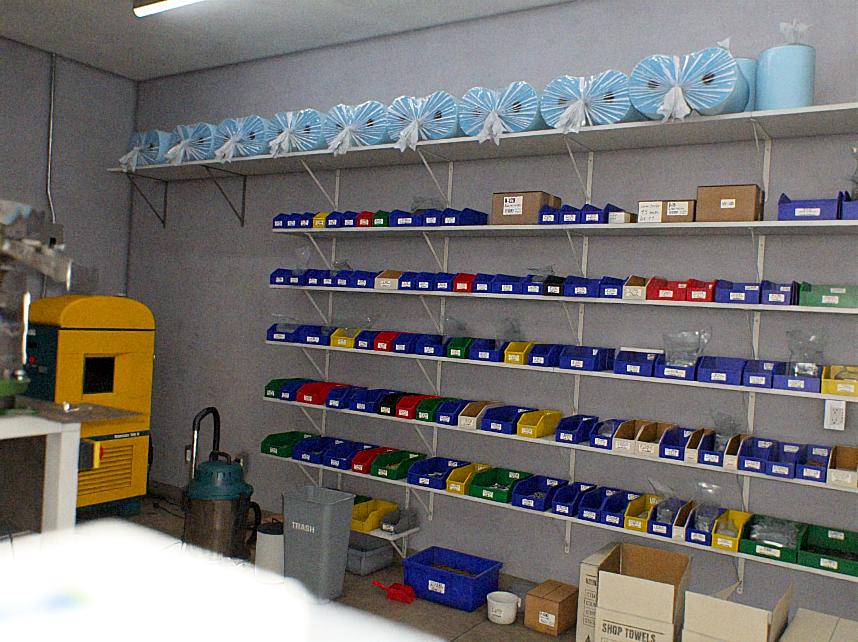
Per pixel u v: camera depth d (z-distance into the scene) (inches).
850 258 122.85
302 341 171.07
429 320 166.81
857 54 122.96
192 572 12.75
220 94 205.11
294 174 189.68
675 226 126.49
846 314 120.76
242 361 198.21
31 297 201.62
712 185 124.32
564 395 149.19
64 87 206.04
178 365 211.96
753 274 130.78
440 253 165.64
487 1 152.71
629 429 138.30
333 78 183.44
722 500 132.71
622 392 142.86
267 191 194.66
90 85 212.32
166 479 213.65
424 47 169.17
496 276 146.37
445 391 164.15
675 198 138.31
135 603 11.33
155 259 218.46
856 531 121.52
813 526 124.43
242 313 198.61
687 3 137.93
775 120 118.00
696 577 134.80
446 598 146.84
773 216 129.26
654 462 139.30
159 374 216.34
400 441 170.30
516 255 155.59
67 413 76.05
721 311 133.51
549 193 151.90
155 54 198.59
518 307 155.08
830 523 123.55
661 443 127.13
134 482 194.09
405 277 158.40
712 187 124.34
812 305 115.02
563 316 149.68
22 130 197.21
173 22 174.66
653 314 140.02
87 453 80.16
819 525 124.15
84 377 181.98
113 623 10.60
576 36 149.52
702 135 129.83
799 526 125.56
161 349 216.11
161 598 11.58
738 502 131.27
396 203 172.39
